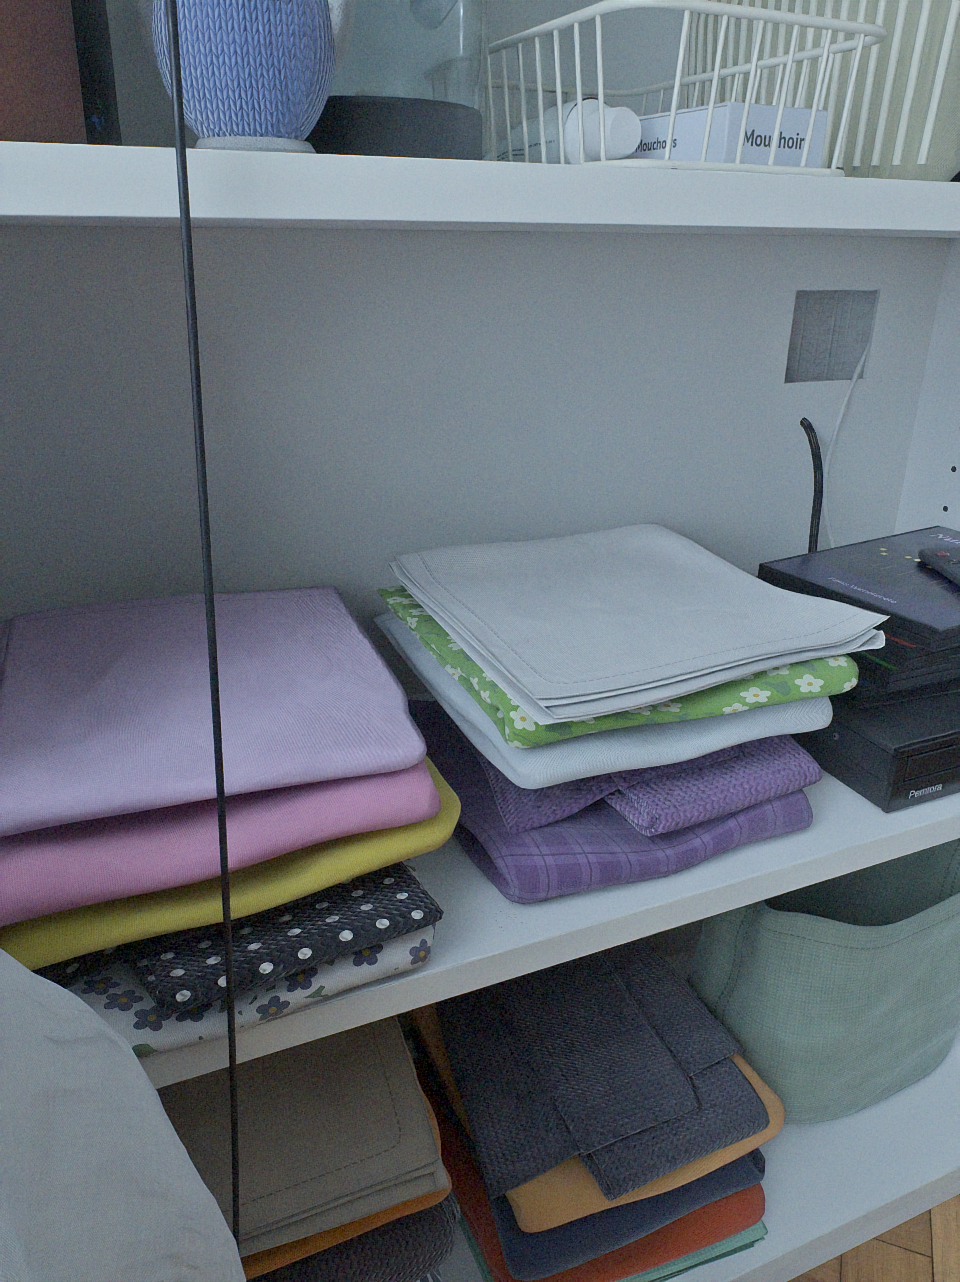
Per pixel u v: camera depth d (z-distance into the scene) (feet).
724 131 1.241
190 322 0.864
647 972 2.245
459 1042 2.107
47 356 1.633
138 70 1.534
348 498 1.949
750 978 2.200
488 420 2.010
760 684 1.466
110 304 1.643
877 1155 2.276
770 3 1.567
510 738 1.332
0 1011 0.568
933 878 2.575
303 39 0.920
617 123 1.294
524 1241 1.800
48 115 0.830
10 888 1.030
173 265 1.660
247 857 1.141
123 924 1.115
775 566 2.033
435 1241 1.541
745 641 1.535
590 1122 1.845
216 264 1.687
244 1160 1.526
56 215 0.835
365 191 0.930
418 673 1.736
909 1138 2.320
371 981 1.338
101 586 1.814
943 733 1.731
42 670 1.419
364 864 1.232
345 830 1.190
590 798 1.538
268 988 1.248
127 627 1.579
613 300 2.024
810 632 1.557
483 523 2.097
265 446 1.842
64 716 1.263
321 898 1.314
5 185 0.811
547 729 1.335
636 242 1.995
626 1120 1.855
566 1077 1.941
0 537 1.710
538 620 1.611
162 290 1.668
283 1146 1.550
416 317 1.867
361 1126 1.586
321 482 1.914
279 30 0.904
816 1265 2.267
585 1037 2.043
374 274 1.804
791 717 1.523
